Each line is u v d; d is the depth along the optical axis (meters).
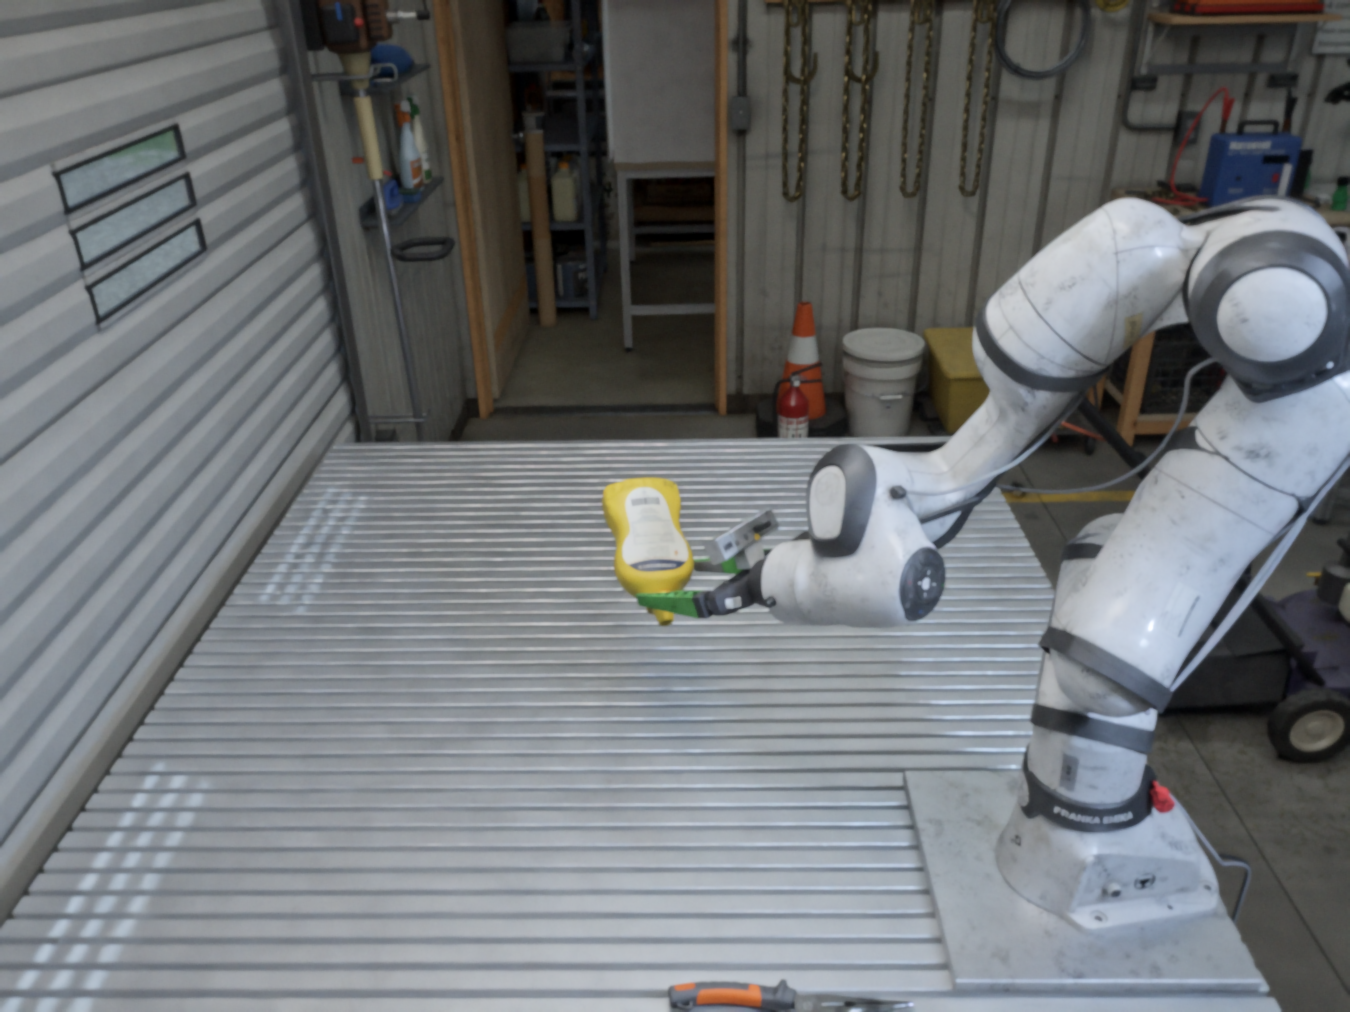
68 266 1.510
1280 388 0.811
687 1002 1.034
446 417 4.083
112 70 1.647
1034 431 0.999
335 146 2.830
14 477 1.373
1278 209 0.815
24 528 1.393
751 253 4.174
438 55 3.840
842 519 1.017
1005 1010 1.037
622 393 4.713
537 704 1.459
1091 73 3.861
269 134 2.253
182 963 1.103
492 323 4.520
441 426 3.997
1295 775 2.555
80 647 1.508
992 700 1.448
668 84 4.590
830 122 3.945
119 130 1.658
